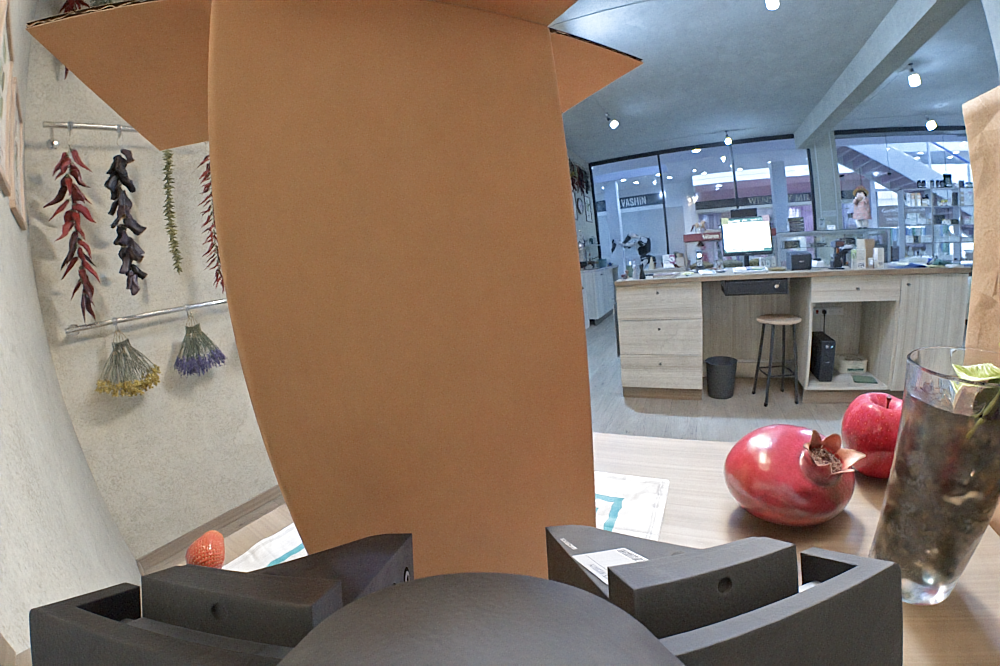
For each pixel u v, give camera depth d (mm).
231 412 1562
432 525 155
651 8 2291
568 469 192
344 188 123
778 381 2494
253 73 100
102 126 866
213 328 1500
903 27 1678
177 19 91
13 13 346
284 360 119
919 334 1586
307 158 115
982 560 120
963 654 82
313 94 112
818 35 2356
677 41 2768
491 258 156
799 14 2114
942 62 2219
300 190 116
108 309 1070
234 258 107
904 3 1553
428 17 128
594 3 2246
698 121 4948
